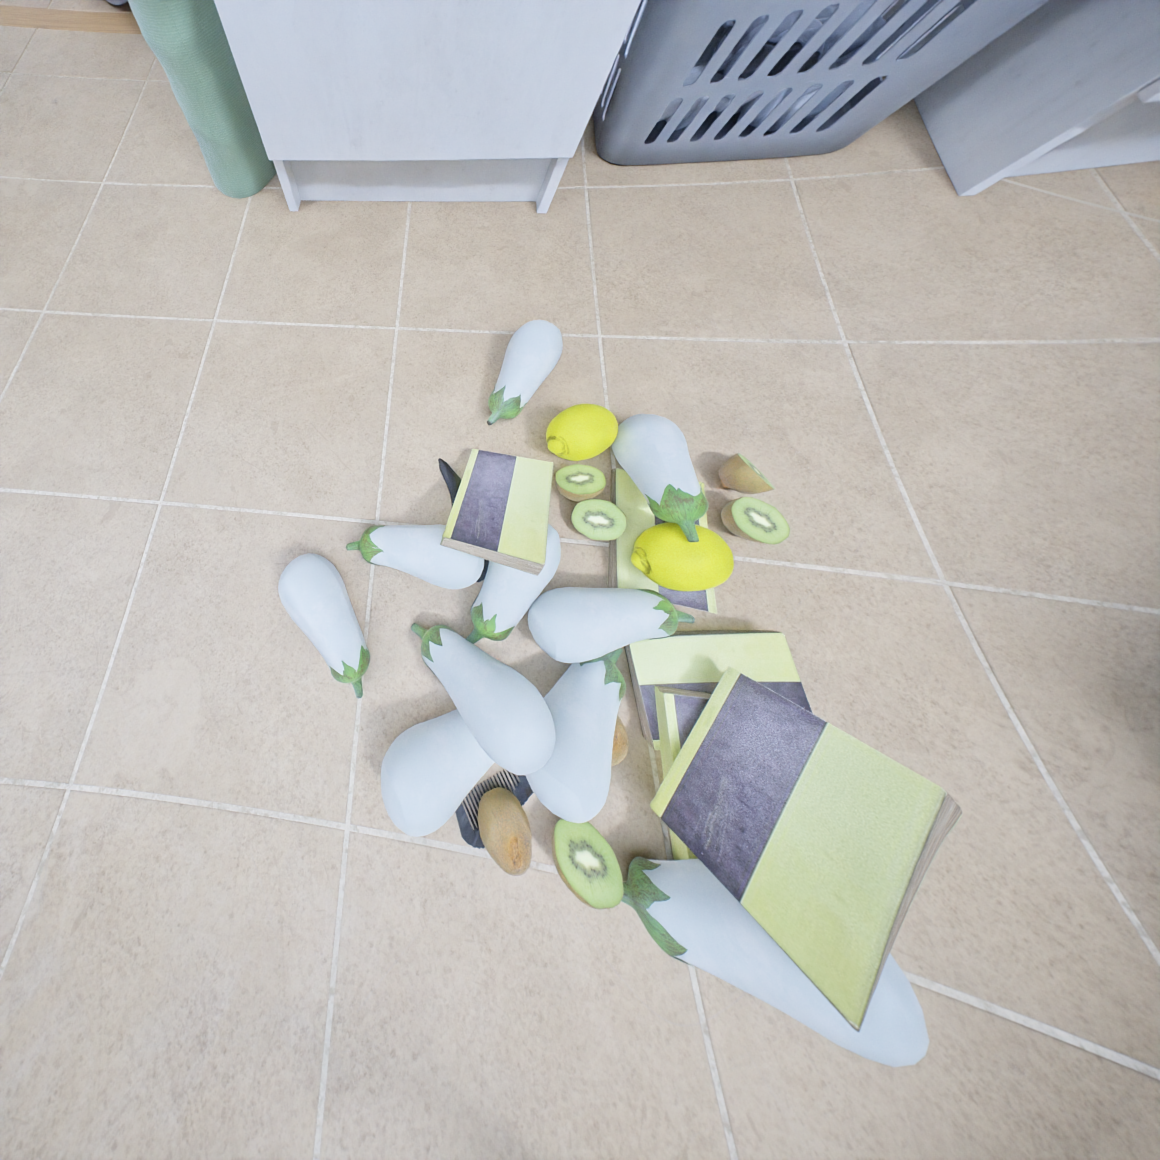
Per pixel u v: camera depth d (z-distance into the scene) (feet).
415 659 1.453
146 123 2.668
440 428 1.765
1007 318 1.768
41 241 2.344
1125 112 1.798
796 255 1.952
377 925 1.228
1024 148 1.845
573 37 1.436
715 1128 1.097
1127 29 1.706
